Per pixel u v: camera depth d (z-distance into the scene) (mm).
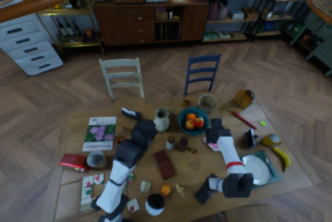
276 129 1209
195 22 2595
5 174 1554
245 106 1267
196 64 2770
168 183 929
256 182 948
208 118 1120
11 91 2138
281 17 3040
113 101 1610
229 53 3047
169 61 2763
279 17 3040
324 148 1981
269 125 1226
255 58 3012
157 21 2471
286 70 2859
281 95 2475
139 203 859
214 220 1454
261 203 1565
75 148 1010
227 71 2722
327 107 2393
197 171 982
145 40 2669
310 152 1933
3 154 1661
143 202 863
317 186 1705
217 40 3135
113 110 1201
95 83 2335
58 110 2017
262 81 2637
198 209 863
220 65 2805
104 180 909
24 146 1723
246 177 551
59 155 977
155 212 757
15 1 1835
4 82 2219
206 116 1138
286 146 1130
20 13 144
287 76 2761
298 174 1019
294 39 3279
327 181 1744
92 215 815
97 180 894
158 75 2533
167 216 834
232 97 1370
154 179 936
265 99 2399
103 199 473
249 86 2542
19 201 1436
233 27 3364
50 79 2316
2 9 135
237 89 2481
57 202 839
